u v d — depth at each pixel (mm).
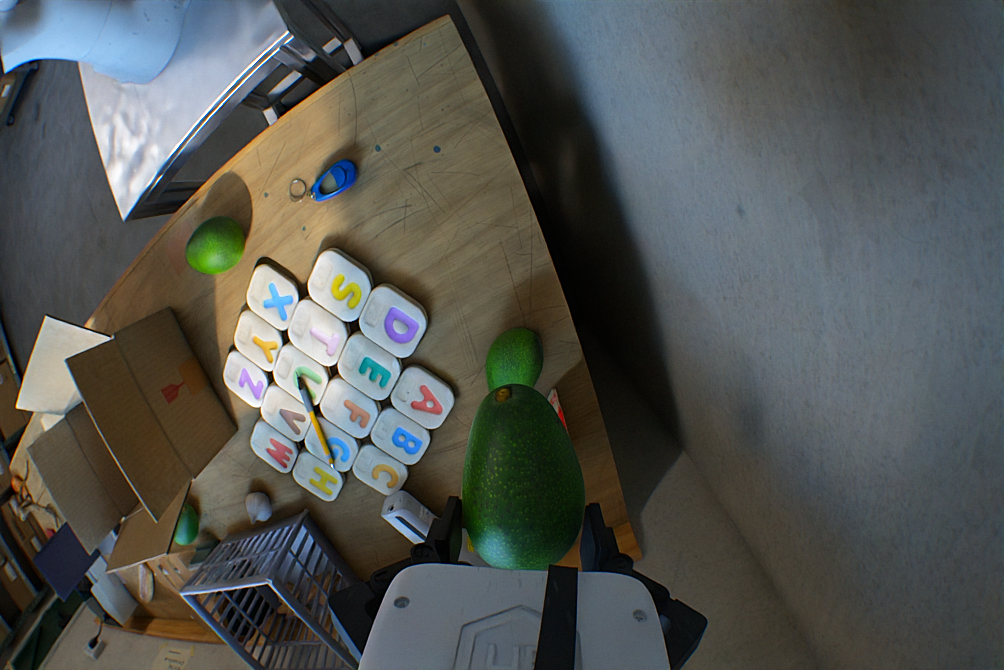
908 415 114
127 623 831
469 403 520
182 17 342
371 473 551
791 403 264
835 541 205
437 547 166
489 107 408
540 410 178
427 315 486
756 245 258
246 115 1208
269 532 577
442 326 490
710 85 228
